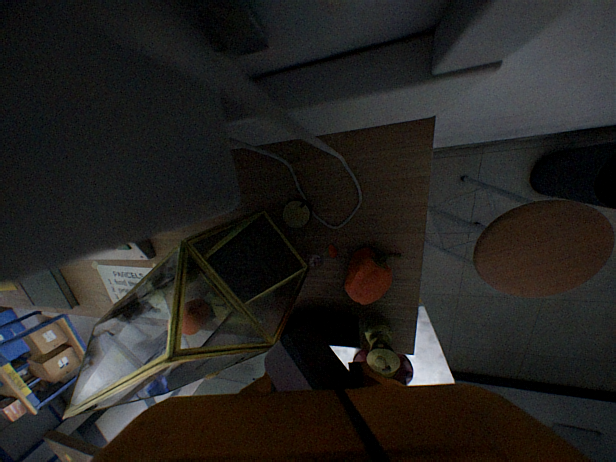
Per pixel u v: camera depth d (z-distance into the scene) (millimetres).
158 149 56
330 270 366
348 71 124
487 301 1195
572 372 1215
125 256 454
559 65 176
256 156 328
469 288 1194
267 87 138
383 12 96
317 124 180
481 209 1043
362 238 331
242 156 333
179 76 64
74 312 643
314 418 89
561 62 171
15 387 1819
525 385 1279
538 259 522
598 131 846
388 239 322
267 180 337
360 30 106
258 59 122
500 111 329
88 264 538
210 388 1383
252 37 95
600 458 911
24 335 1889
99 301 586
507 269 548
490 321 1231
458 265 1165
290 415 91
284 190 336
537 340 1201
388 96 129
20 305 719
